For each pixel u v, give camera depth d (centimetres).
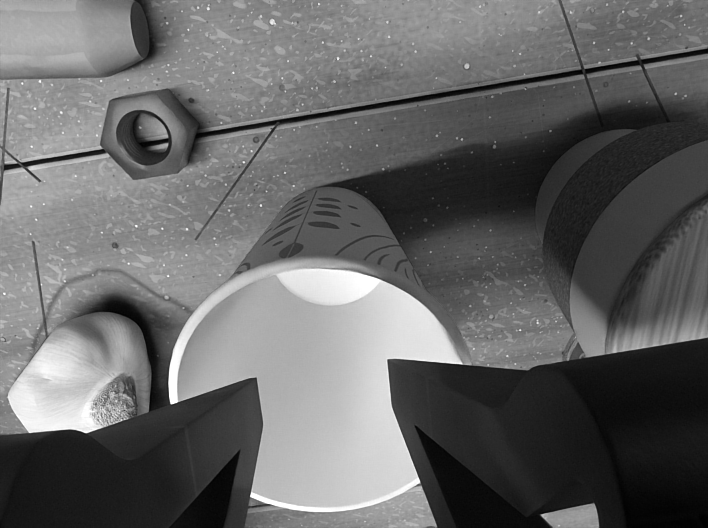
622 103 22.7
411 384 9.6
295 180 23.7
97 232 24.5
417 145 23.2
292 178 23.7
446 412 7.7
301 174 23.6
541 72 22.1
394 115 22.7
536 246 25.1
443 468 8.9
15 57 19.1
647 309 13.8
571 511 31.5
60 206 24.0
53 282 25.5
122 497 5.5
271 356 21.0
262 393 19.3
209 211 24.2
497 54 21.8
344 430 18.9
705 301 13.7
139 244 24.8
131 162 21.7
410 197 24.1
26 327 26.4
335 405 19.9
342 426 19.1
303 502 16.5
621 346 14.2
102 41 19.1
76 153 23.4
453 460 9.0
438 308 13.9
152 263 25.2
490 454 6.3
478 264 25.4
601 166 18.1
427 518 31.5
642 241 14.0
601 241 15.7
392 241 18.7
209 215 24.3
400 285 13.6
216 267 25.3
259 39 21.5
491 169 23.7
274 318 22.8
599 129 23.1
